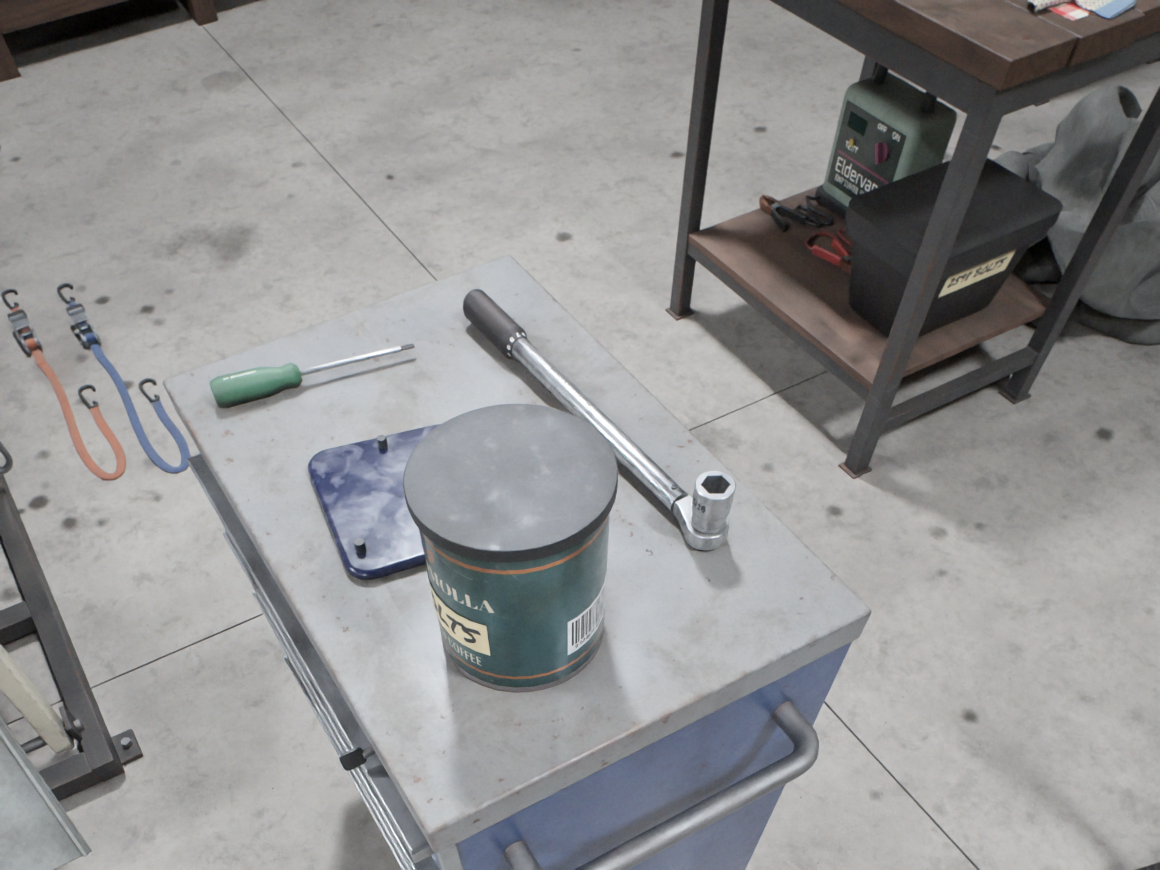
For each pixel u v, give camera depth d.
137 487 2.118
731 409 2.165
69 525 2.065
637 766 0.768
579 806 0.774
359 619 0.764
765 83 2.930
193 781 1.714
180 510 2.074
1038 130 2.722
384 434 0.878
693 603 0.758
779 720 0.826
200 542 2.022
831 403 2.161
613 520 0.809
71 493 2.117
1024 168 2.286
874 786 1.648
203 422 0.897
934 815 1.615
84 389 2.302
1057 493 1.987
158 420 2.233
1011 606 1.839
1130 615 1.815
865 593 1.871
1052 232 2.080
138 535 2.040
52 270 2.574
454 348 0.938
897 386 1.842
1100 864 1.556
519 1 3.301
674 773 0.826
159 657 1.866
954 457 2.055
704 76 1.859
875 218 1.765
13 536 1.967
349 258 2.541
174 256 2.583
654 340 2.306
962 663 1.774
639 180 2.677
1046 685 1.741
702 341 2.296
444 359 0.930
